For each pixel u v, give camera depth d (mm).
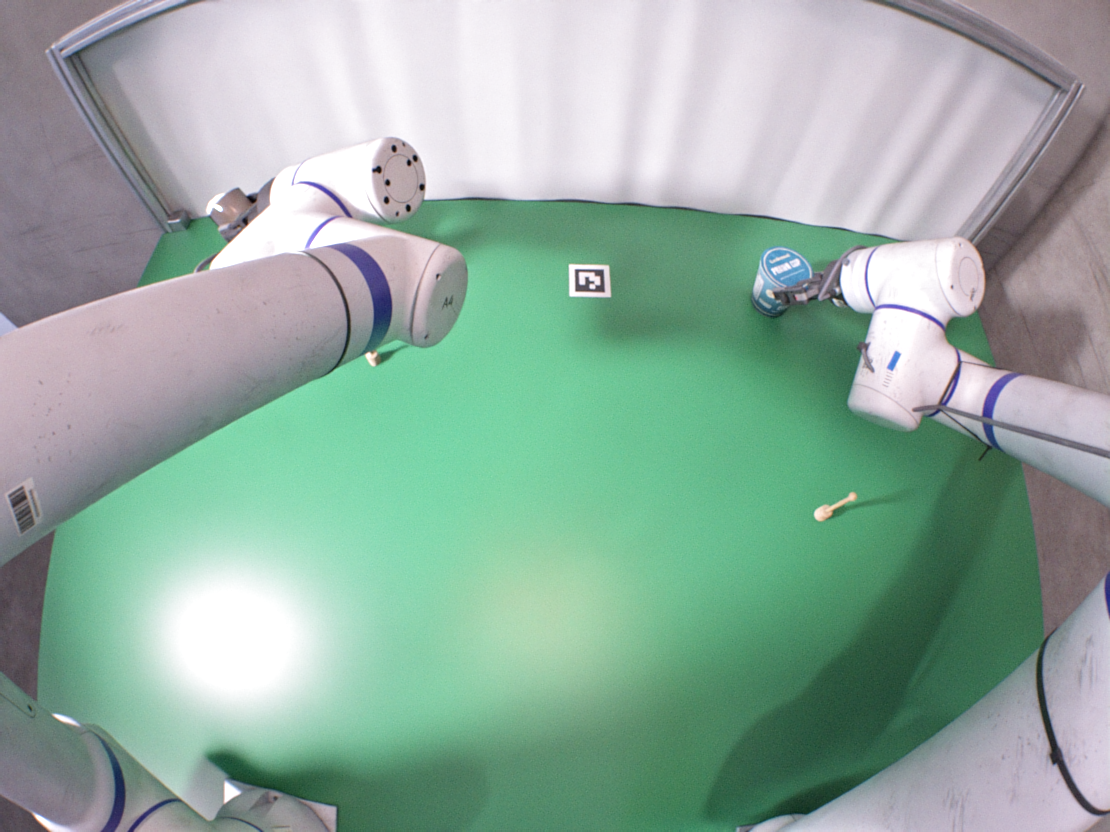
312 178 512
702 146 894
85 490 191
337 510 795
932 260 526
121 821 355
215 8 600
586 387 877
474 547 775
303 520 787
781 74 723
